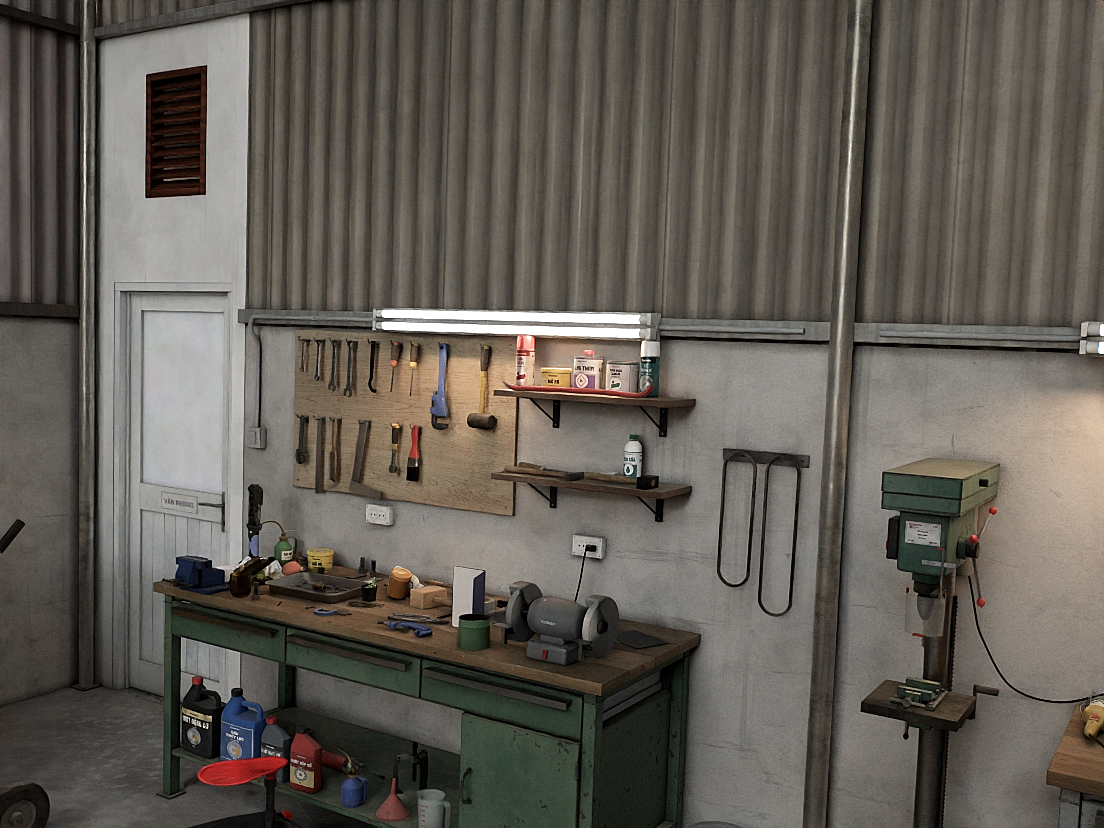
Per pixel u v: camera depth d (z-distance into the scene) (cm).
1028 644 319.4
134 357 538.4
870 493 342.0
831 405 337.8
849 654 348.0
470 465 422.2
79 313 535.6
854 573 345.9
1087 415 308.3
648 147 379.5
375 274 446.1
